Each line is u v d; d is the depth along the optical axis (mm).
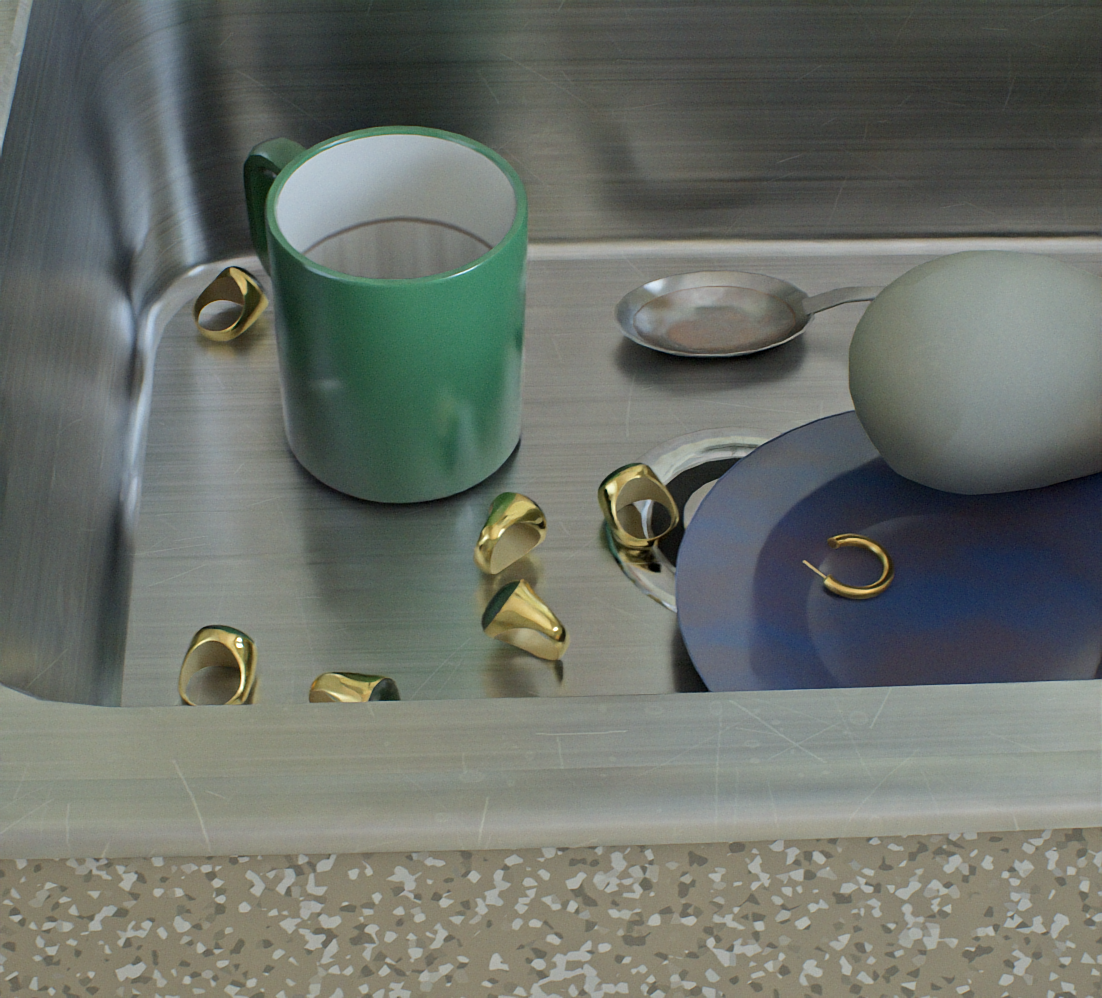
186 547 763
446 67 820
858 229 872
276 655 731
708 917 459
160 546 763
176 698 718
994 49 824
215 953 451
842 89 832
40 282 673
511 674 727
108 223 788
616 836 470
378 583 753
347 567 758
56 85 713
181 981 446
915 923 458
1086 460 722
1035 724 490
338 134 835
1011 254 720
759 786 476
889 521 766
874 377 710
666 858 469
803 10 811
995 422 696
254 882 463
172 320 842
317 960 450
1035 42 822
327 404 751
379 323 719
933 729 489
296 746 484
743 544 746
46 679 644
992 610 739
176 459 792
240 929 455
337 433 758
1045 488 767
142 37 791
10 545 613
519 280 742
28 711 490
